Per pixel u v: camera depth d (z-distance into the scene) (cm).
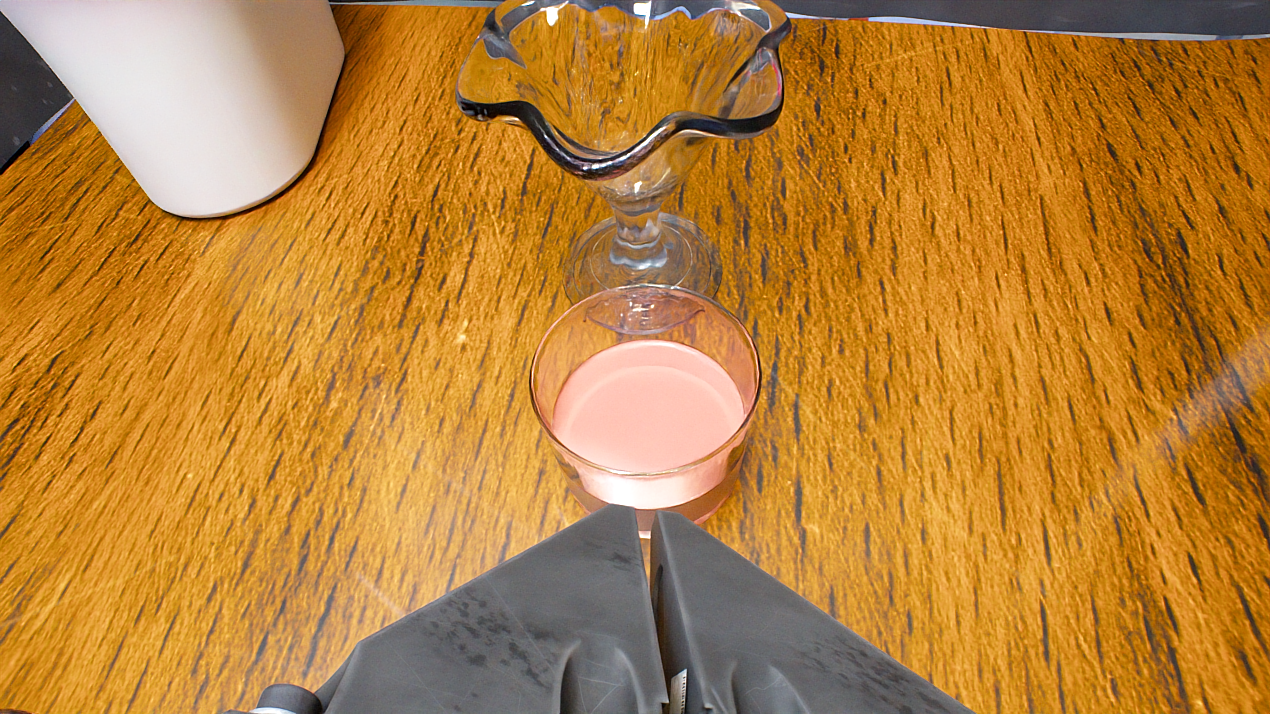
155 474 33.3
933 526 29.7
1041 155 41.3
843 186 40.9
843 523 30.0
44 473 33.7
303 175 44.4
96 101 36.1
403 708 6.9
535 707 7.3
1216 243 37.0
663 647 10.7
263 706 6.7
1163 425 31.4
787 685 8.4
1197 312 34.6
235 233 41.9
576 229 40.4
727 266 38.2
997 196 39.7
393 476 32.5
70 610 29.9
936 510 30.0
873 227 39.0
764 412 33.1
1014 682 26.2
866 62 47.1
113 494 32.9
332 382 35.6
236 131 39.1
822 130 43.7
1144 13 46.5
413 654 7.8
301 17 43.4
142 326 38.5
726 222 40.0
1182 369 32.9
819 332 35.4
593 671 8.3
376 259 40.1
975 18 48.4
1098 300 35.4
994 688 26.1
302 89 43.3
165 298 39.5
